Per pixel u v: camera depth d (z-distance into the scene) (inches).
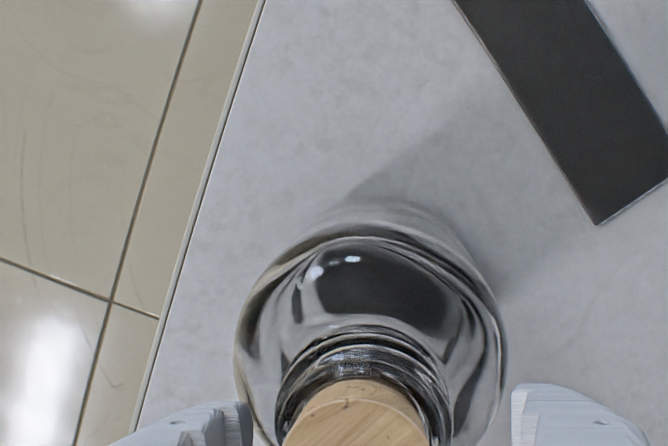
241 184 6.87
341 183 6.79
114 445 3.25
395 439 2.87
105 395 38.95
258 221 6.89
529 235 6.69
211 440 3.53
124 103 37.39
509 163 6.65
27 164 38.15
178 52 36.92
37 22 37.42
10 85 37.85
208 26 36.66
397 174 6.74
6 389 39.48
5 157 38.23
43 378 39.20
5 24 37.58
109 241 38.12
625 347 6.71
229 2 36.46
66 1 37.18
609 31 6.46
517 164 6.64
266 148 6.82
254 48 6.75
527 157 6.63
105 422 39.10
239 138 6.84
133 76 37.23
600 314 6.70
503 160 6.65
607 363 6.73
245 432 3.94
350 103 6.72
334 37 6.68
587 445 2.85
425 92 6.66
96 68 37.36
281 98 6.77
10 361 39.29
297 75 6.74
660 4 6.39
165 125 37.31
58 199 38.17
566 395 3.50
